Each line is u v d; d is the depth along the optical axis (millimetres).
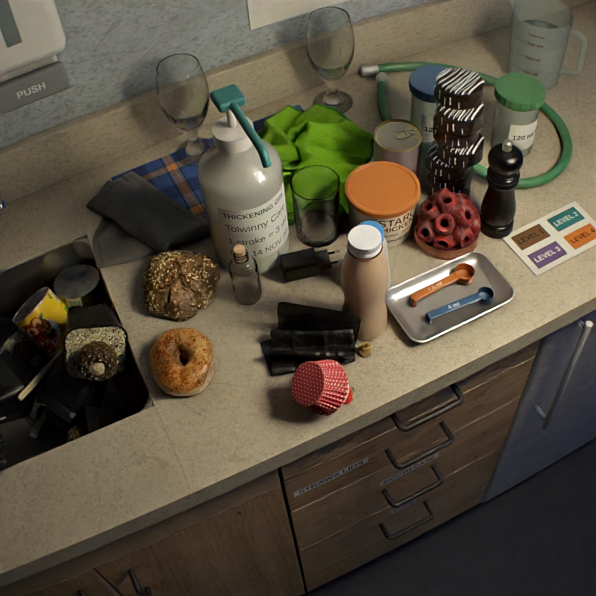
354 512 1296
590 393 1482
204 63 1218
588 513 1712
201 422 937
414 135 1111
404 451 1188
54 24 944
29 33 933
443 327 998
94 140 1201
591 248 1070
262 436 920
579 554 1651
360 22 1289
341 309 1031
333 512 1247
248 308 1042
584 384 1418
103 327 996
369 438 1084
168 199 1178
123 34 1108
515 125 1136
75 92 1143
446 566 1666
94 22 1070
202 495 895
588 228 1090
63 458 914
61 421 1071
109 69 1142
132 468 902
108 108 1182
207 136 1272
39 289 1184
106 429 937
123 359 1031
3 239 1156
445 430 1158
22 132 1148
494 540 1695
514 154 986
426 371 962
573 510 1721
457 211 1039
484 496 1679
